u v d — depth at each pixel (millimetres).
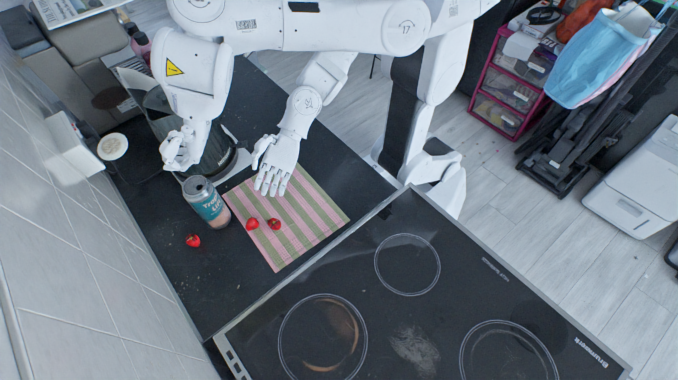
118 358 383
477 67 2118
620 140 1771
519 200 1919
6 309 285
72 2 842
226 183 937
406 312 718
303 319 717
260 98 1121
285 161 818
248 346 692
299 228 849
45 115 799
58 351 301
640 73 1220
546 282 1661
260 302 739
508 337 685
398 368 661
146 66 1085
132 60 1152
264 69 1882
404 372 657
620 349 1489
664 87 1501
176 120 764
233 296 764
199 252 826
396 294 739
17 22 844
